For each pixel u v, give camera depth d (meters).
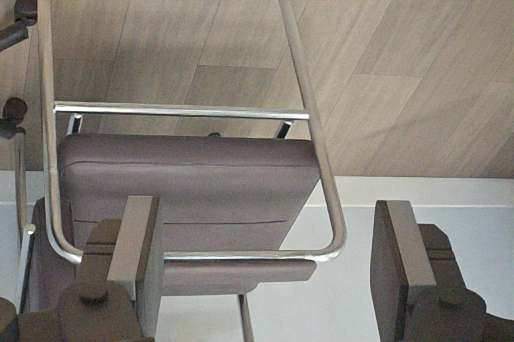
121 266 0.173
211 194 1.664
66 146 1.561
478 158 2.584
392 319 0.176
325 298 2.336
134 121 2.208
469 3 2.033
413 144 2.473
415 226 0.189
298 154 1.670
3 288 2.130
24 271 1.538
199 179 1.625
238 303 2.064
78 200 1.620
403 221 0.191
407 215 0.193
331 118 2.319
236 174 1.637
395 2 1.997
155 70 2.067
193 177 1.619
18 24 1.770
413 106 2.329
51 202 1.454
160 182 1.612
